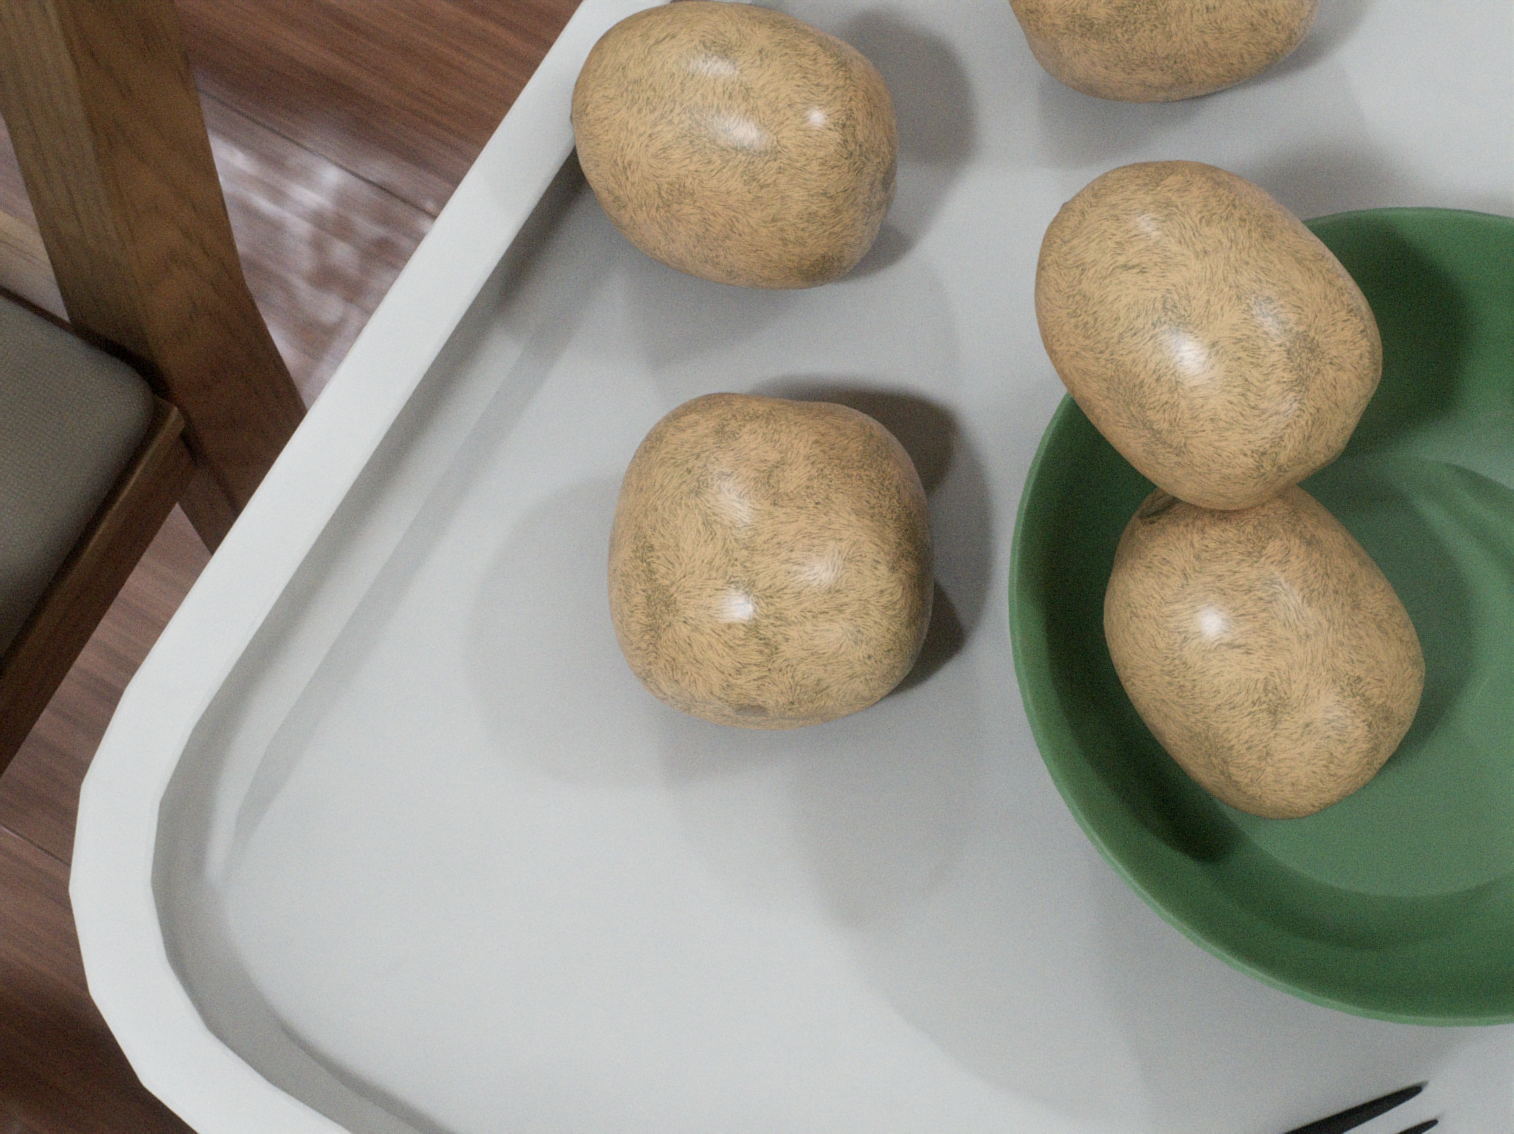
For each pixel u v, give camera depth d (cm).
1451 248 48.2
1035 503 46.7
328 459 49.6
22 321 85.8
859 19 53.5
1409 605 49.8
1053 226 44.4
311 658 50.4
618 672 50.3
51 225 82.8
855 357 51.7
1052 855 49.2
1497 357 49.4
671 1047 48.5
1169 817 47.9
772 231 48.5
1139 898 49.0
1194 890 46.6
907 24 53.4
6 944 128.1
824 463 47.4
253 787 49.9
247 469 97.4
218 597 48.9
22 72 75.7
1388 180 52.4
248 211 137.1
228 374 92.1
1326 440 43.8
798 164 47.9
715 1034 48.6
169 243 83.7
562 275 52.2
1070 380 44.5
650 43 48.5
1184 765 46.6
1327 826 48.8
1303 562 45.2
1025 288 52.0
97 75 75.0
